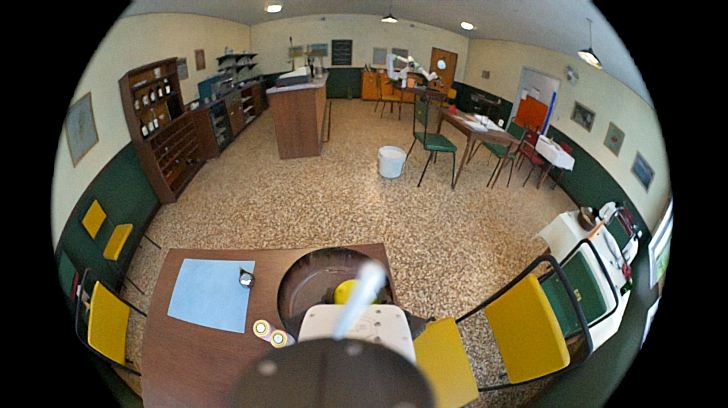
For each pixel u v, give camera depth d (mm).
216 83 2274
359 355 52
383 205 1814
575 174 2068
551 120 2397
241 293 413
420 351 553
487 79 4011
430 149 1841
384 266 507
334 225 1607
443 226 1646
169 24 685
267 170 2205
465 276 1276
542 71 2113
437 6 2176
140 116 1005
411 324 180
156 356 194
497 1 1070
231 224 1541
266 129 3328
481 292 1169
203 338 298
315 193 1902
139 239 1188
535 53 2038
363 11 3265
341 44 4156
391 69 3143
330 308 180
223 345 303
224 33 2204
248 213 1656
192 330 303
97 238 488
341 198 1861
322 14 3385
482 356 825
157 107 1278
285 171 2189
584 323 160
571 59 1176
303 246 1434
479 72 4228
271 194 1869
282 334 309
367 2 2553
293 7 2535
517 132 1874
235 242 1402
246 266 473
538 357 244
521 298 362
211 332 317
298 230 1546
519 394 534
